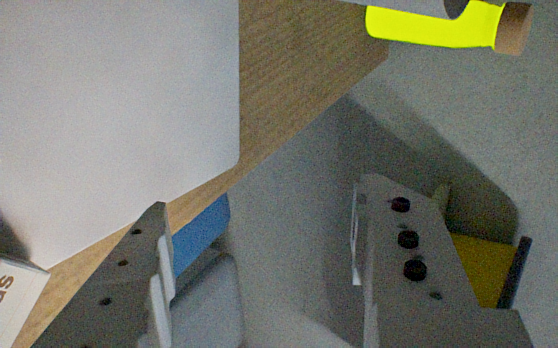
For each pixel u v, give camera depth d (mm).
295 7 507
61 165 319
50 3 283
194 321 1122
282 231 1182
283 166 1069
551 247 809
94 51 317
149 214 102
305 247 1163
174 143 404
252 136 505
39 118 297
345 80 658
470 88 753
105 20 317
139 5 337
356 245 101
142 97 361
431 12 419
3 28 265
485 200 834
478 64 728
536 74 691
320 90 605
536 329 907
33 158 301
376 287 77
